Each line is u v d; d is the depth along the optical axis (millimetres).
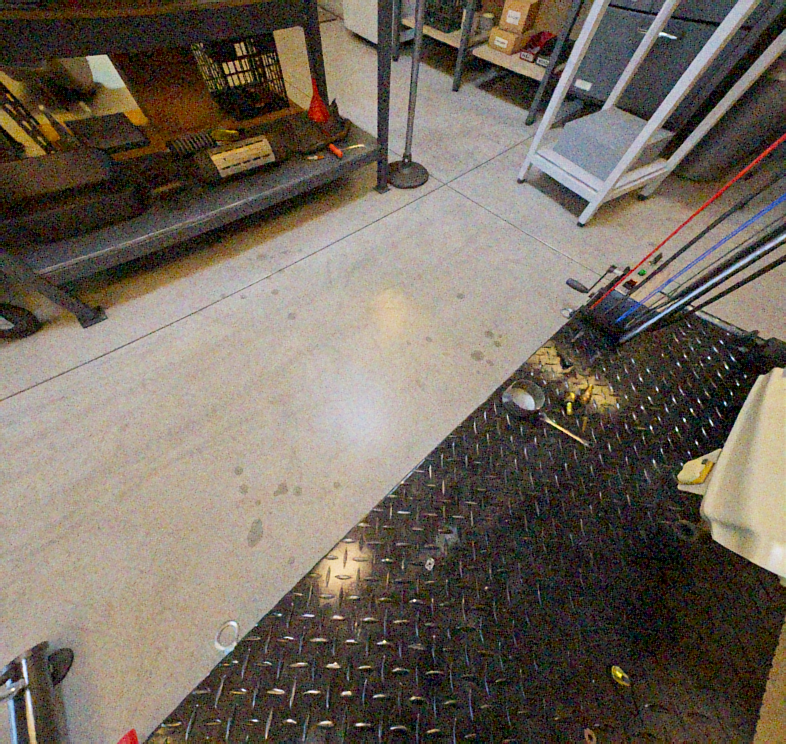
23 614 669
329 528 748
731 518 301
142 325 1042
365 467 824
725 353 827
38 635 653
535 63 1829
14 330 978
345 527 750
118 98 1820
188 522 748
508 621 527
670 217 1441
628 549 588
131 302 1090
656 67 1431
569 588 552
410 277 1207
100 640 647
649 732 479
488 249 1308
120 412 884
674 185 1571
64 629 656
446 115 1932
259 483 796
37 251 917
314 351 1012
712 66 1337
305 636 508
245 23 1217
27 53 987
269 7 1235
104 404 895
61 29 995
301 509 767
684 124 1445
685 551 592
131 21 1056
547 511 614
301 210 1404
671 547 594
